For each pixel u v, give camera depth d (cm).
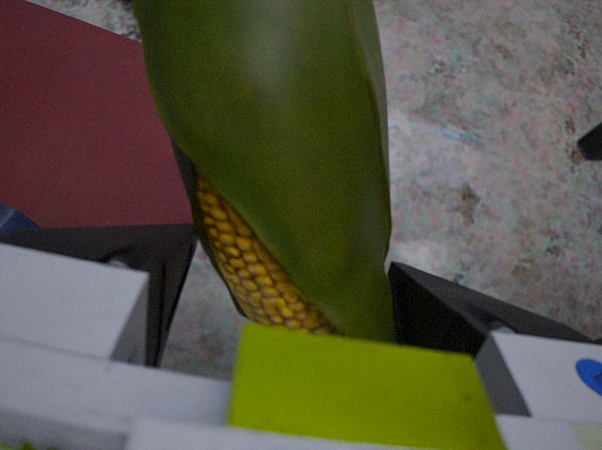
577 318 35.2
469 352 8.6
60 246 8.2
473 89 38.1
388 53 38.3
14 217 31.4
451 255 35.6
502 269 35.6
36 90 35.8
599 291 35.7
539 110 38.2
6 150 34.8
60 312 6.1
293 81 9.5
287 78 9.4
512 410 6.8
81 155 35.0
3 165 34.6
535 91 38.5
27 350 5.2
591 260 36.1
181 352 33.3
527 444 5.7
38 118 35.4
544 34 39.6
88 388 5.0
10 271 6.5
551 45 39.4
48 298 6.2
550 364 7.5
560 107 38.4
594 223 36.7
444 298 10.6
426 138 37.1
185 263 12.5
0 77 35.8
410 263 35.3
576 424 6.3
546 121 38.0
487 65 38.6
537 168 37.2
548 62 39.1
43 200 34.3
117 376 5.3
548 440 5.8
